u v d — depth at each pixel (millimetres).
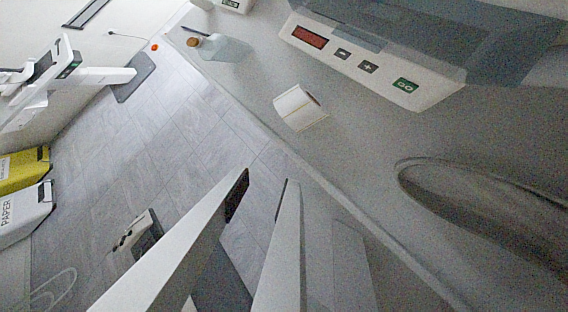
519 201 176
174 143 1158
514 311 152
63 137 1606
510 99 211
